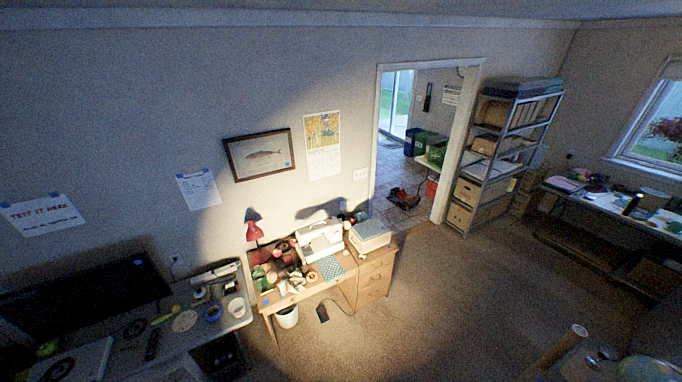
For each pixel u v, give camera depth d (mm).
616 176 2693
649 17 2164
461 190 2907
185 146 1417
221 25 1219
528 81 2124
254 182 1738
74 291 1295
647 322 1864
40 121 1083
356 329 2125
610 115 2610
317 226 1834
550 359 1663
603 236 2925
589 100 2732
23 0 801
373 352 1960
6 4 840
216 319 1492
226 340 2071
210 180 1582
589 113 2762
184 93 1291
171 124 1331
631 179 2590
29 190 1179
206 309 1525
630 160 2614
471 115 2527
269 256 1913
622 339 1965
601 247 2731
